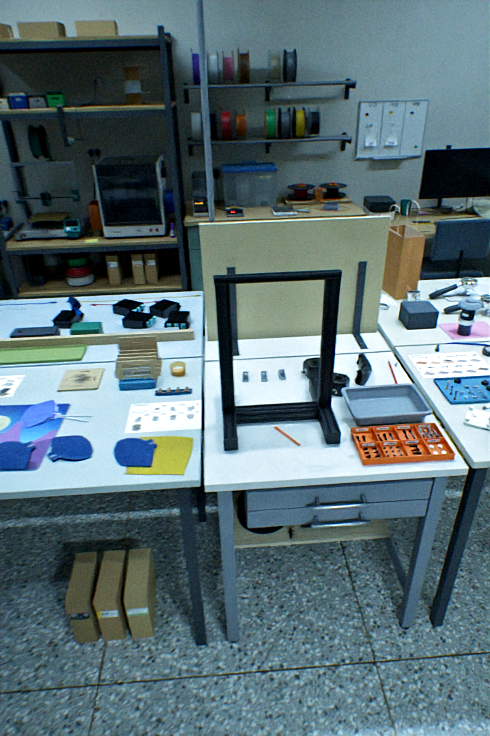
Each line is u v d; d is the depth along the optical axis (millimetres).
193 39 3246
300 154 3643
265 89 3412
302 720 1510
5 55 3221
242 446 1431
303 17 3226
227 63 3162
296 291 1914
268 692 1580
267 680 1612
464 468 1333
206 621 1790
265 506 1395
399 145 3648
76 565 1756
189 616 1808
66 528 2175
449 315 2105
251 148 3600
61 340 1927
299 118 3333
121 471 1323
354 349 1911
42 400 1624
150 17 3172
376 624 1765
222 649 1702
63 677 1635
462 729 1479
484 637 1716
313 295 1927
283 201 3666
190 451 1384
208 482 1309
